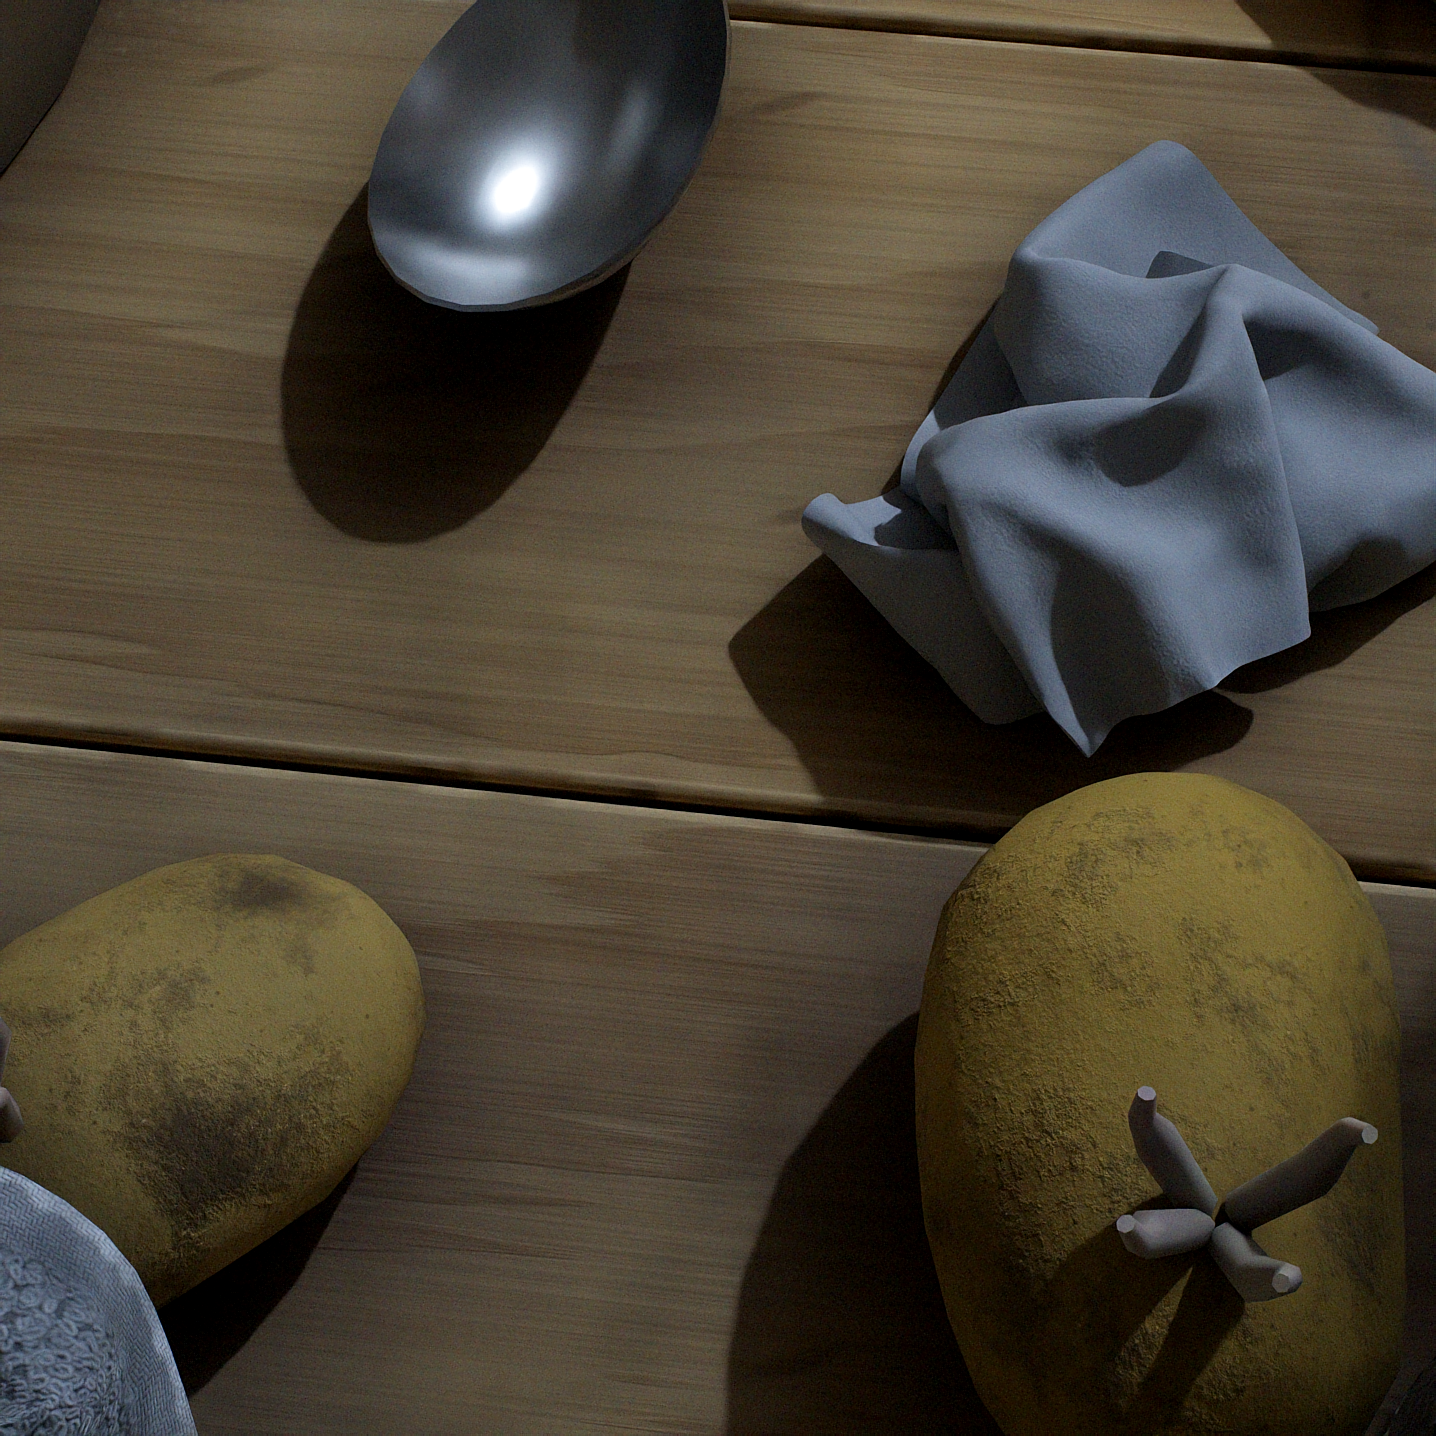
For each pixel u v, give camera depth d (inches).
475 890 14.81
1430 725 15.06
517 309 15.10
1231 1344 11.70
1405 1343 13.65
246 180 16.83
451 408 16.10
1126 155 16.72
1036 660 14.34
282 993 12.93
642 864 14.85
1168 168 16.18
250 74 17.17
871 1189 14.05
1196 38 17.09
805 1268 13.89
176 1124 12.65
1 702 15.37
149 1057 12.68
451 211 16.23
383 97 17.07
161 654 15.47
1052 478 14.40
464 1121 14.27
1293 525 14.68
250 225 16.69
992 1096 12.34
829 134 16.85
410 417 16.08
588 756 15.13
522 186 16.60
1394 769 14.96
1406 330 16.14
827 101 16.96
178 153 16.93
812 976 14.55
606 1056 14.39
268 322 16.39
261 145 16.94
